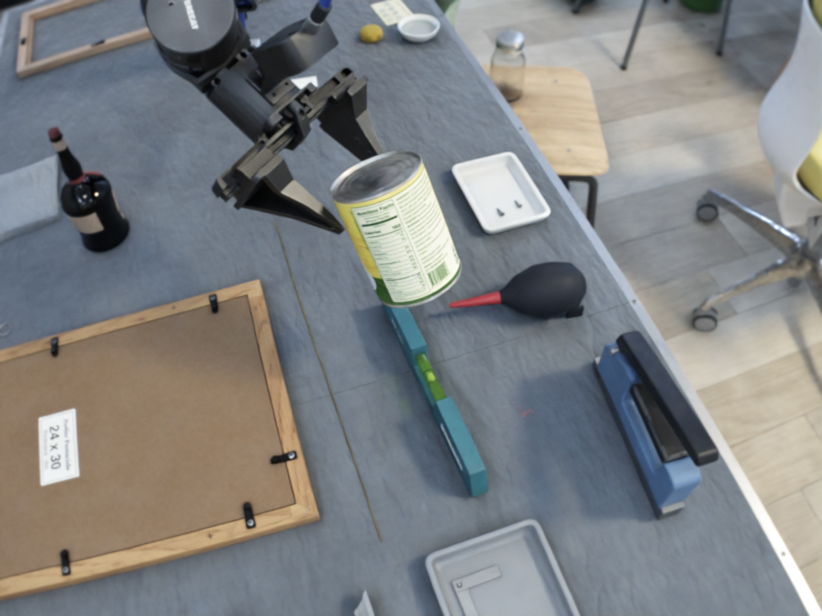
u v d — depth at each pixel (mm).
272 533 596
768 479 1526
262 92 511
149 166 883
